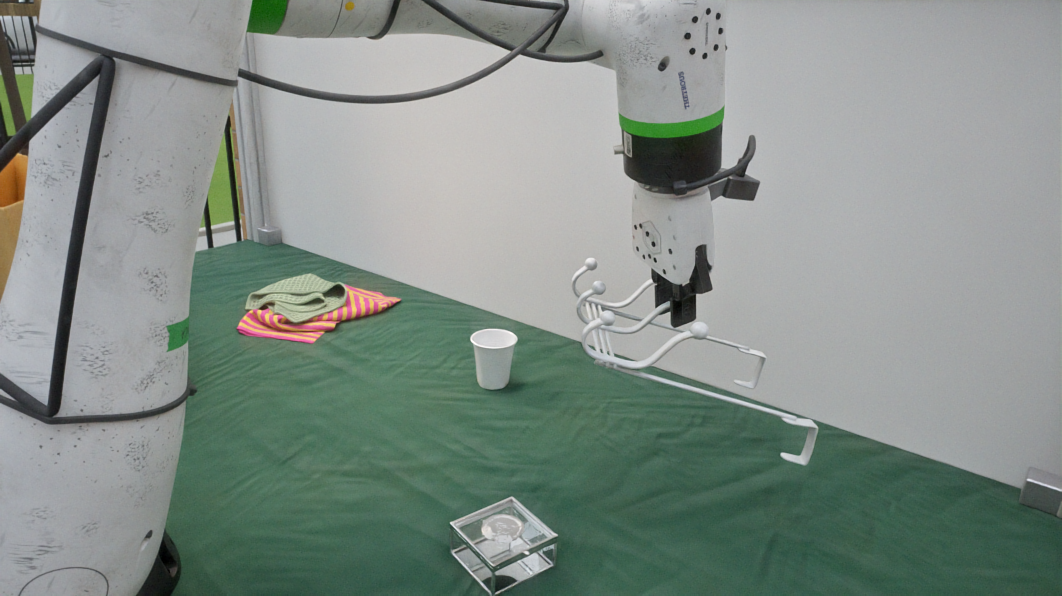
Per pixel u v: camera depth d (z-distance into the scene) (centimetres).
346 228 160.5
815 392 108.7
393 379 115.6
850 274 101.2
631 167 75.7
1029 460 94.6
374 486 90.2
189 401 106.6
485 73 65.1
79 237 40.0
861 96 94.3
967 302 93.7
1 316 44.3
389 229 152.6
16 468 44.0
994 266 90.9
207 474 90.9
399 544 80.9
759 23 99.0
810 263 103.9
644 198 80.1
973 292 93.0
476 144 133.0
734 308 112.6
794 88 98.7
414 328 133.7
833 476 96.7
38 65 41.2
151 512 49.9
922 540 85.6
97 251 42.8
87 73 39.0
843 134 96.8
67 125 40.8
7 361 43.6
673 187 74.0
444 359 122.8
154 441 48.0
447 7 68.0
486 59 126.6
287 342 126.0
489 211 135.6
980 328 93.7
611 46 70.9
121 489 46.9
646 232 81.9
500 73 125.7
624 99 72.1
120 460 46.3
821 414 109.1
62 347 41.4
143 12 39.7
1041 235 87.2
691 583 77.4
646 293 120.9
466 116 132.6
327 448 97.3
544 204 127.9
